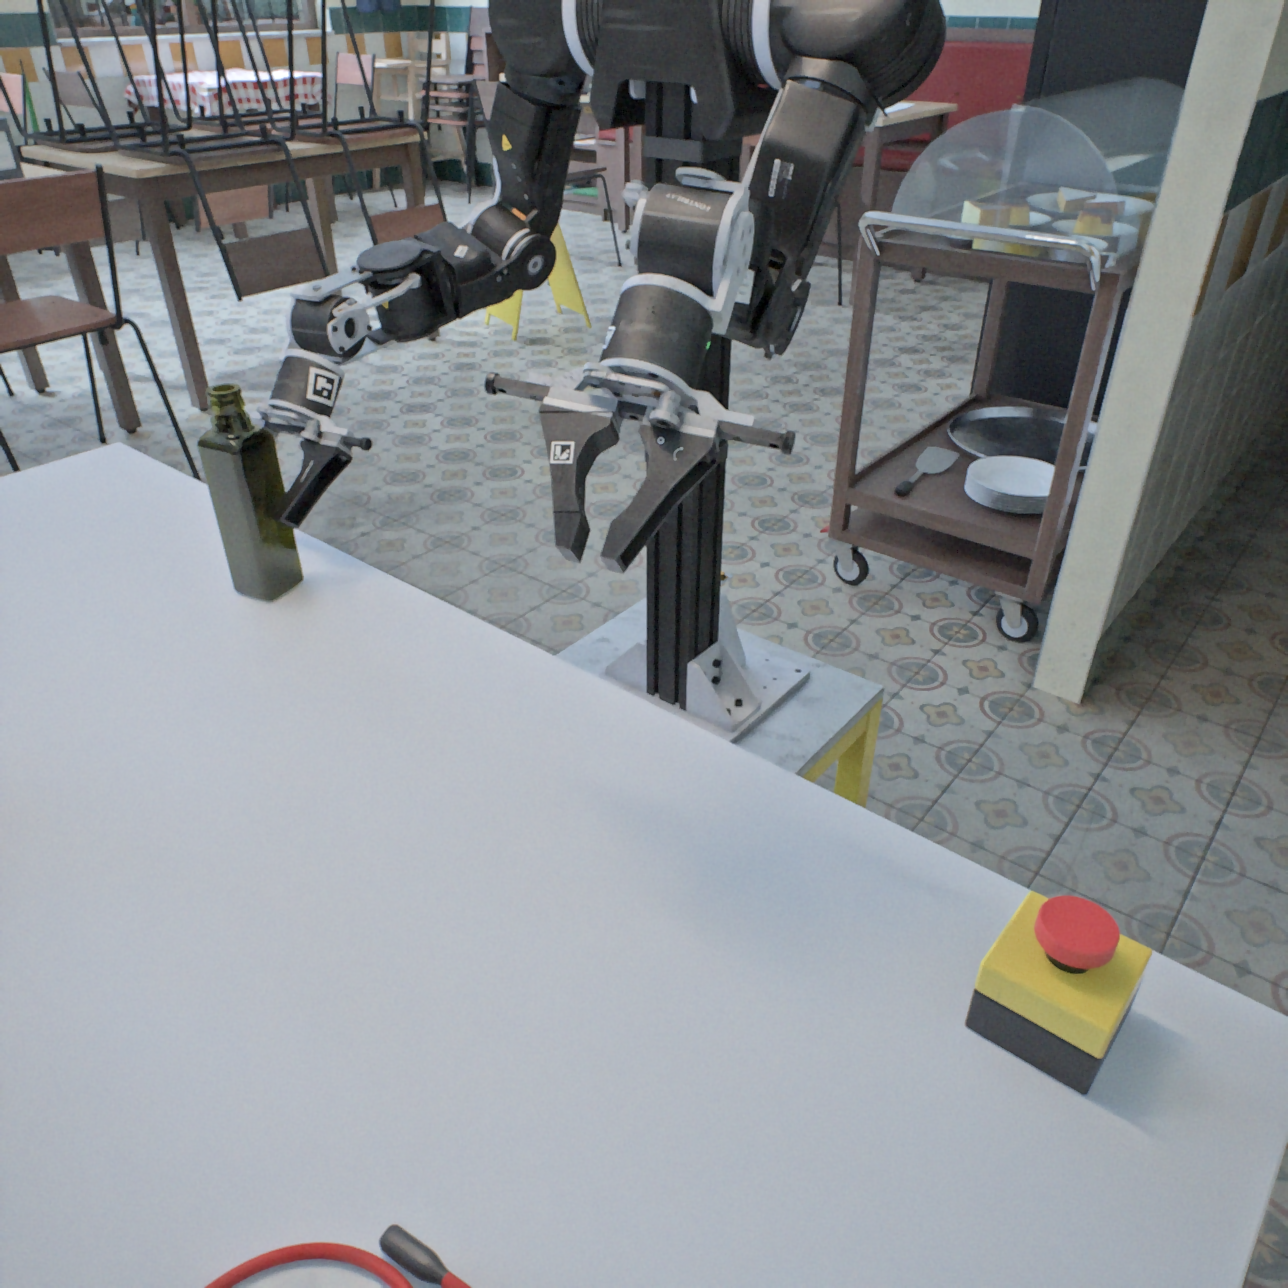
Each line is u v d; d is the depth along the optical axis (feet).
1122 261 6.143
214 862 2.204
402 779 2.432
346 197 21.895
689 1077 1.772
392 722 2.619
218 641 2.941
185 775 2.445
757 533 8.611
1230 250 5.380
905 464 7.860
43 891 2.135
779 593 7.767
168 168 9.803
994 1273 1.505
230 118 12.344
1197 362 5.727
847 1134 1.684
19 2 16.550
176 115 11.979
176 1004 1.899
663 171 2.912
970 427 8.496
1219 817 5.689
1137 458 5.692
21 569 3.300
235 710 2.663
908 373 12.106
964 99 15.745
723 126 2.652
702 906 2.098
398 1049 1.819
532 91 3.050
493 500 9.161
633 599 7.694
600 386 1.816
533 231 3.360
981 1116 1.711
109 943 2.020
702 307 1.827
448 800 2.370
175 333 10.595
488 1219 1.570
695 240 1.825
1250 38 4.602
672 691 3.874
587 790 2.399
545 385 1.882
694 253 1.834
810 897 2.118
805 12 2.401
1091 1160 1.648
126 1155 1.657
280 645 2.923
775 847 2.240
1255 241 5.850
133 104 18.165
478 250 3.269
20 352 11.252
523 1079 1.769
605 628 4.436
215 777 2.439
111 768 2.468
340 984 1.936
